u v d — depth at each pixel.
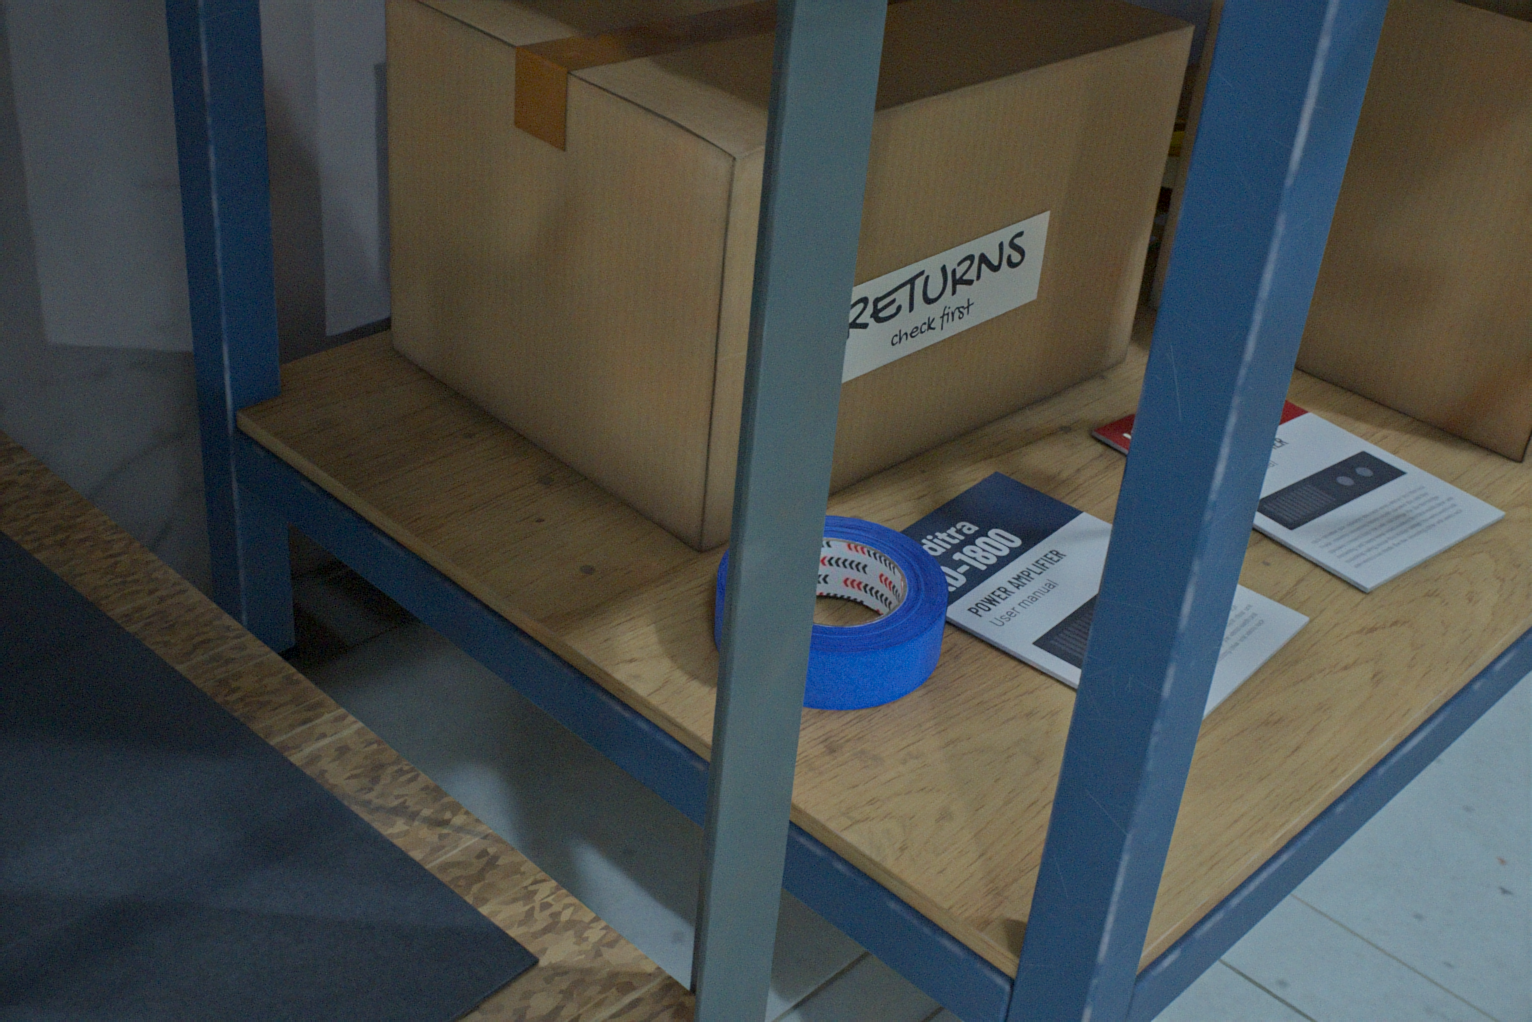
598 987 0.705
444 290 1.202
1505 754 1.346
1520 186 1.215
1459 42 1.211
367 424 1.187
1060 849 0.789
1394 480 1.234
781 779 0.625
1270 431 0.687
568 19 1.123
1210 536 0.687
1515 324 1.248
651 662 1.001
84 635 0.835
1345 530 1.174
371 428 1.183
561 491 1.139
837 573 1.055
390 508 1.106
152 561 0.913
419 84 1.151
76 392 1.191
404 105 1.170
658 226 1.026
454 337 1.211
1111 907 0.780
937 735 0.970
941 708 0.990
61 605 0.853
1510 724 1.377
